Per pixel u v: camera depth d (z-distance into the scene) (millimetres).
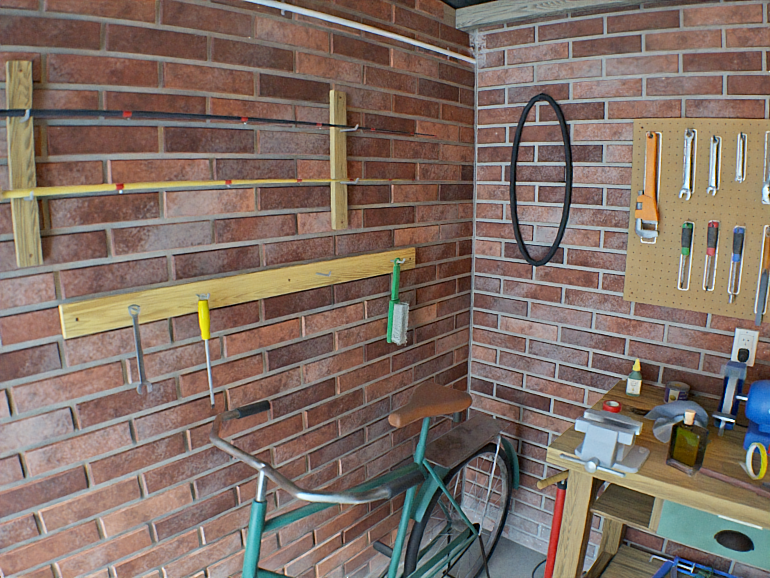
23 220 901
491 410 2190
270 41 1283
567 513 1376
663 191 1569
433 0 1725
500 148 1963
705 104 1444
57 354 1003
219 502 1363
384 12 1561
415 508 1564
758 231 1389
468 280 2129
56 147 944
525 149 1893
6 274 911
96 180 1018
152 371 1175
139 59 1042
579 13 1653
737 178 1380
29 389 964
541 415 2029
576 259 1834
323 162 1476
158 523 1226
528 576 1984
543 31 1755
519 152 1912
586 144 1741
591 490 1324
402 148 1717
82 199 1001
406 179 1671
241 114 1255
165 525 1242
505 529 2230
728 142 1404
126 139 1051
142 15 1020
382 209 1689
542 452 2049
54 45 897
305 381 1545
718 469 1160
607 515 1319
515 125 1911
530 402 2055
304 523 1622
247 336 1367
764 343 1437
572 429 1425
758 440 1200
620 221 1702
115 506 1134
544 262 1896
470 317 2188
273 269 1387
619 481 1209
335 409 1656
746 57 1329
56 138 940
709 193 1472
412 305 1874
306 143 1420
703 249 1512
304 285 1467
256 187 1330
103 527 1117
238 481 1403
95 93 981
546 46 1761
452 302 2065
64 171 964
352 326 1671
